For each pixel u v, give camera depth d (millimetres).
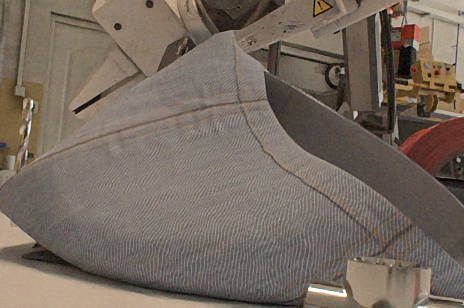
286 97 402
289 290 281
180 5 490
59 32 4261
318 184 298
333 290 151
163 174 334
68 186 345
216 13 476
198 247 292
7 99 4007
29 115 590
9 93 4013
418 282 143
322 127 395
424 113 4133
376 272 143
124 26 484
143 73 526
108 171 342
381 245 271
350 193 286
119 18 479
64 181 348
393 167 378
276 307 291
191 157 342
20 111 4048
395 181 384
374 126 842
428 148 450
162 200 318
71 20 4270
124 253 304
